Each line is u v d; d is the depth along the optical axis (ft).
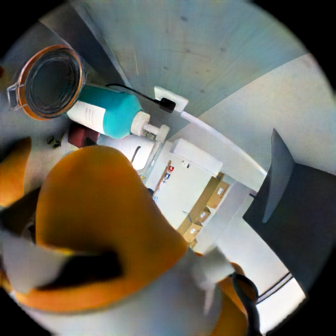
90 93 0.453
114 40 0.266
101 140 1.150
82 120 0.530
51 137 0.531
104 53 0.336
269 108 0.284
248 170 1.681
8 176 0.187
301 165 0.324
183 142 2.603
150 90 0.796
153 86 0.703
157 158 6.185
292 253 0.186
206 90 0.477
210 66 0.293
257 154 0.825
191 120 0.986
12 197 0.198
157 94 0.771
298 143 0.264
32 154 0.413
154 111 1.420
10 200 0.185
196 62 0.308
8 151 0.217
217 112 0.647
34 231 0.388
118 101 0.470
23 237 0.348
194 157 2.682
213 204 5.588
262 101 0.284
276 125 0.331
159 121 1.949
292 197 0.351
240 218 4.664
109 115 0.482
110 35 0.227
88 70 0.506
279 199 0.444
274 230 0.394
